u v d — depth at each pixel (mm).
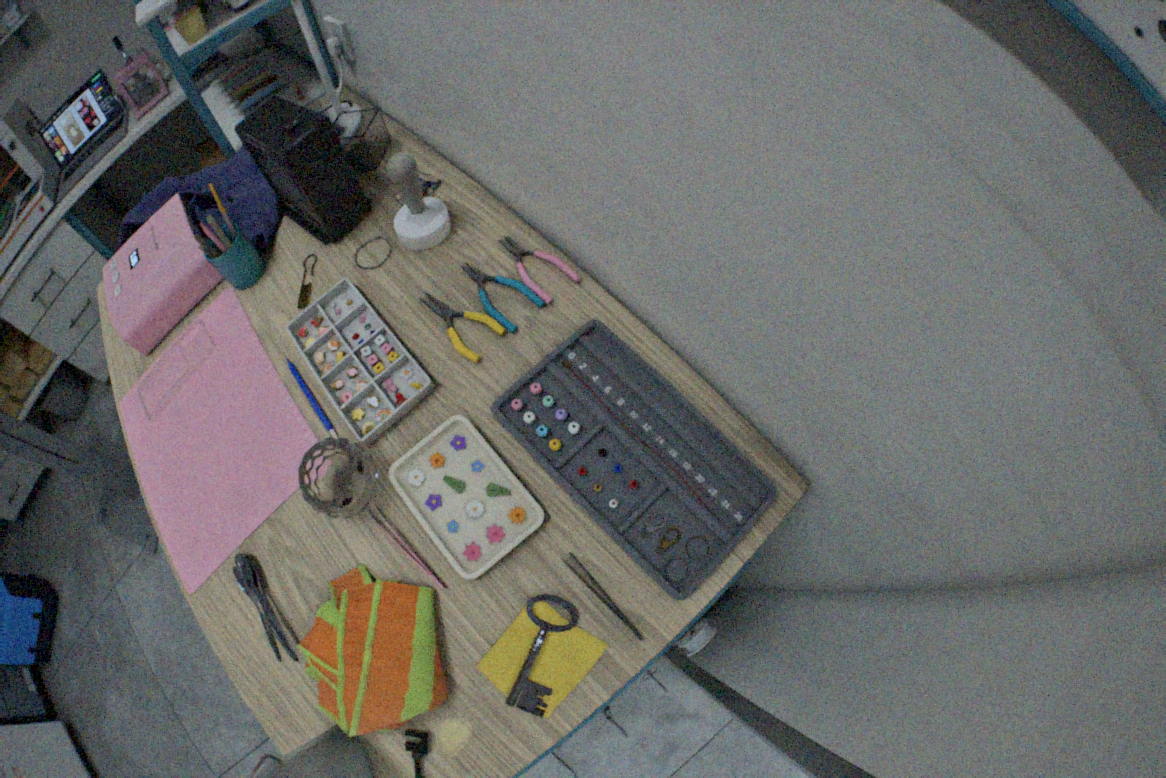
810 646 570
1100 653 149
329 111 709
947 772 205
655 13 240
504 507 496
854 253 271
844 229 265
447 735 414
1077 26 56
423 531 488
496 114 482
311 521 487
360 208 610
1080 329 153
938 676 305
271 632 441
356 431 510
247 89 792
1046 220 141
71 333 1020
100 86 709
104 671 971
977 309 214
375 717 372
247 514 484
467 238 616
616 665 446
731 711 587
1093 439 172
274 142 445
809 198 270
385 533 486
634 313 585
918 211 210
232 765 936
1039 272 162
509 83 418
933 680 307
